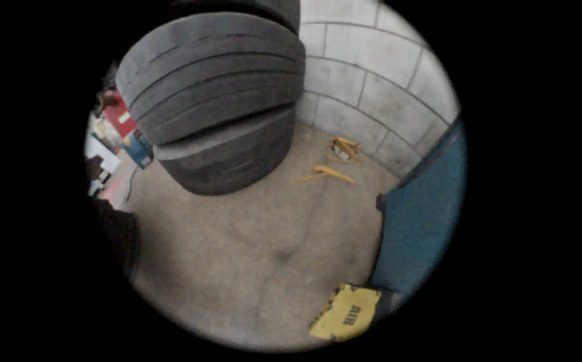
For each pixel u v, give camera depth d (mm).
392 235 98
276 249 183
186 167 153
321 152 413
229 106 120
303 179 307
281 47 88
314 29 154
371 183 299
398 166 279
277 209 258
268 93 142
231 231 206
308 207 260
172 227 162
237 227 216
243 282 109
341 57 207
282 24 66
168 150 132
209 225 205
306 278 120
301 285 107
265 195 285
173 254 103
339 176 302
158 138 92
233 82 97
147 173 280
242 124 176
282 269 144
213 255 148
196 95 81
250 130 177
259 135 197
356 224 204
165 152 130
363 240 162
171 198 230
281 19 52
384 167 356
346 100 337
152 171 296
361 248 147
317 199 275
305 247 183
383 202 206
